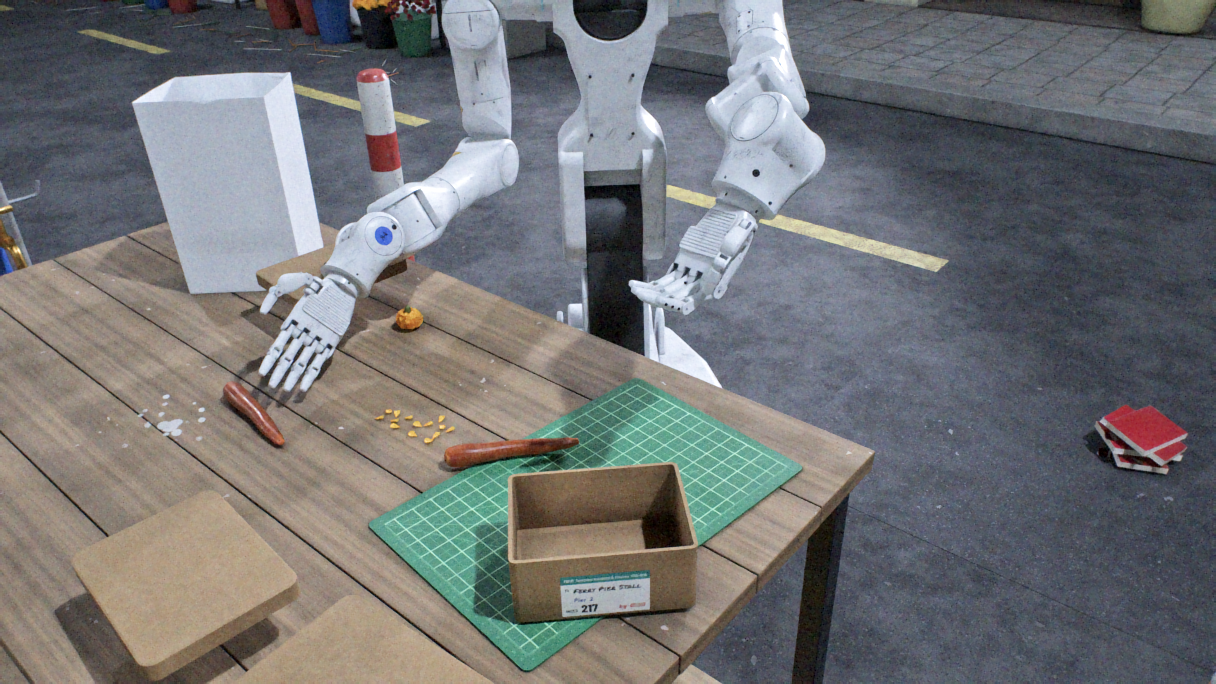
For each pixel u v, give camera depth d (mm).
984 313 3072
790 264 3432
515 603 916
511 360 1386
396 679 770
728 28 1453
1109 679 1786
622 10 1512
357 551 1033
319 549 1037
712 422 1230
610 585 913
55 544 1054
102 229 3872
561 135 1680
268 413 1277
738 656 1854
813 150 1000
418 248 1398
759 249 3554
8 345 1459
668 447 1184
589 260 1753
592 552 1013
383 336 1458
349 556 1026
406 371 1365
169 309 1555
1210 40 5868
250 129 1464
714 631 943
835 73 5320
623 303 1780
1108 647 1854
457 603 958
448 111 5295
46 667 901
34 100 5704
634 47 1537
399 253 1363
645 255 1768
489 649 908
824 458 1162
